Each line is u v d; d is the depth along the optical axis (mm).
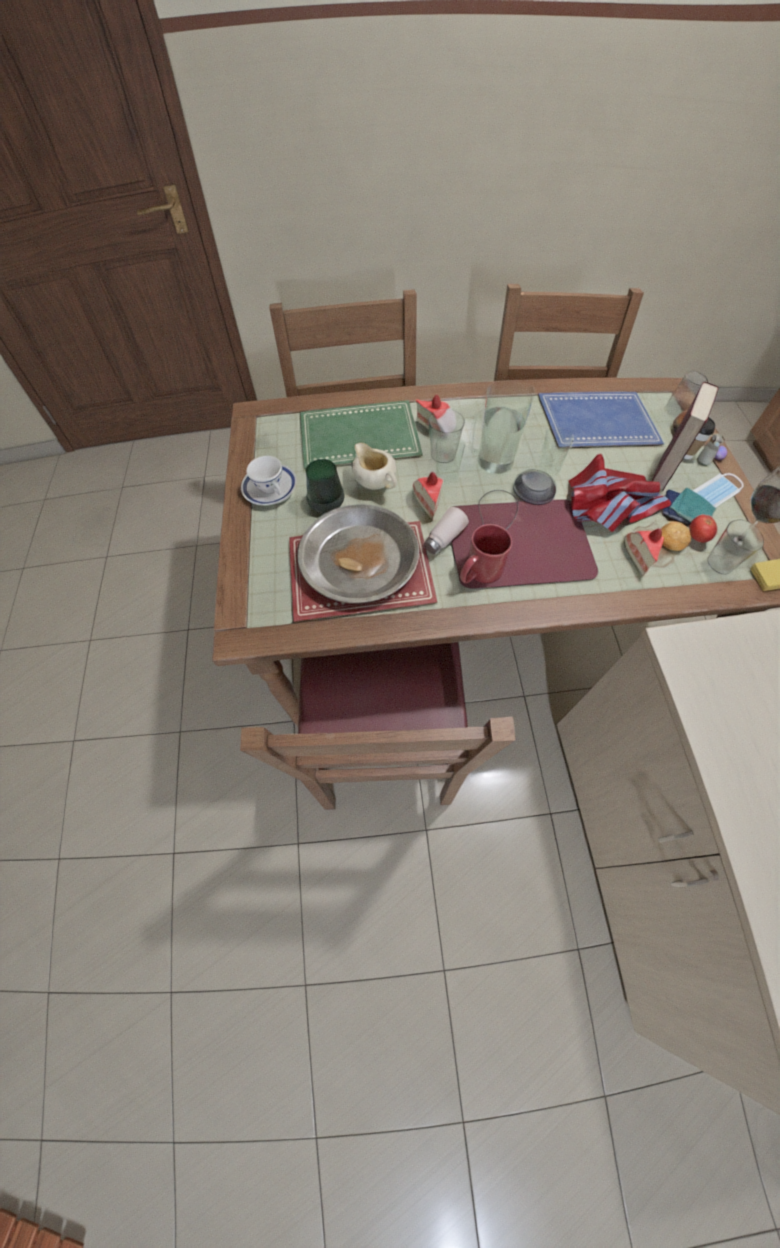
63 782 1598
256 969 1350
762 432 2168
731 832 821
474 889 1446
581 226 1676
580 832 1514
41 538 2088
